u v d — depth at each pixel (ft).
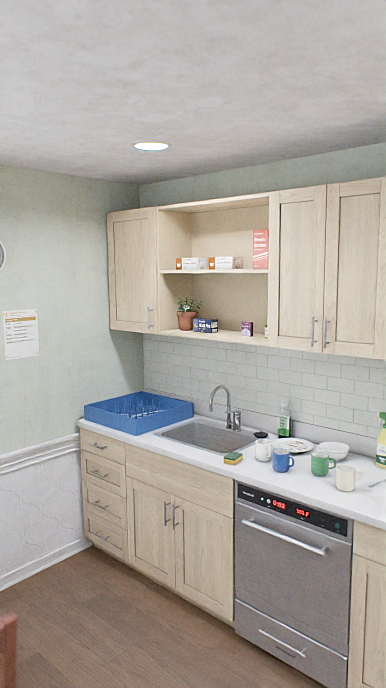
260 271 8.377
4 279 9.306
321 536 7.042
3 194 9.147
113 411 11.207
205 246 10.349
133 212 10.183
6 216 9.226
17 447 9.811
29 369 9.851
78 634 8.581
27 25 3.945
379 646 6.651
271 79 5.124
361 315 7.255
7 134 7.091
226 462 8.186
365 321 7.225
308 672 7.457
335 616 7.038
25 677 7.685
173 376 11.421
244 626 8.210
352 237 7.213
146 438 9.465
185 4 3.655
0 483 9.603
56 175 9.907
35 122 6.530
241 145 7.859
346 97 5.689
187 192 10.552
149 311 10.233
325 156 8.431
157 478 9.217
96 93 5.480
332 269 7.448
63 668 7.851
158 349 11.651
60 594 9.644
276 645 7.807
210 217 10.176
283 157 8.741
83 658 8.049
